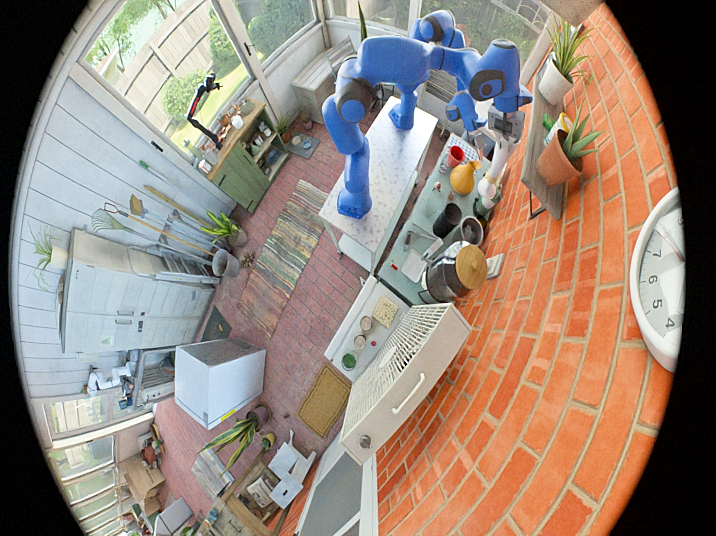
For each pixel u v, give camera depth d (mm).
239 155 1533
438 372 456
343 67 408
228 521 851
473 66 314
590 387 126
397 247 1008
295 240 2024
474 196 989
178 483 1736
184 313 1700
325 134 2208
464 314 762
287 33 1450
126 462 1345
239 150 1502
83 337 574
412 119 1068
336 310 1861
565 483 88
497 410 320
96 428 850
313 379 1787
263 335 1922
